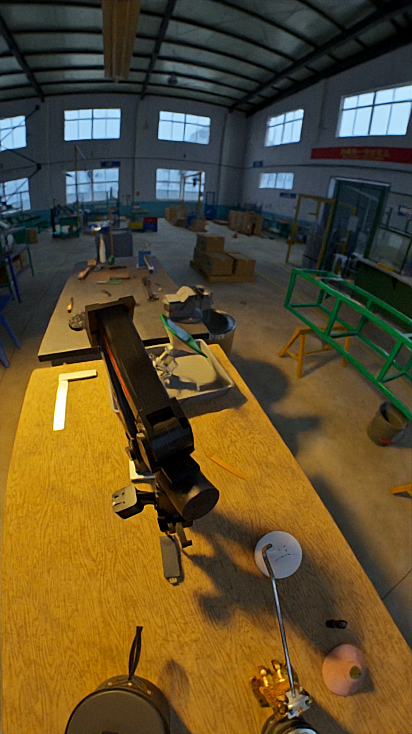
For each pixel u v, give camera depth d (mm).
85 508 478
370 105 4987
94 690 173
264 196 12864
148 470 557
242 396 825
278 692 172
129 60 947
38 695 157
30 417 657
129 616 311
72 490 507
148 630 294
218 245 4425
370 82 4417
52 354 929
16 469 515
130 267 1922
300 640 279
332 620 292
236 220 10801
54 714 141
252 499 540
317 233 5447
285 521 495
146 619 311
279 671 221
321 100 6539
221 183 14463
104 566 383
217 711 180
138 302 1357
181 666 244
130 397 331
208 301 1201
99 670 217
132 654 218
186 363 940
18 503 447
